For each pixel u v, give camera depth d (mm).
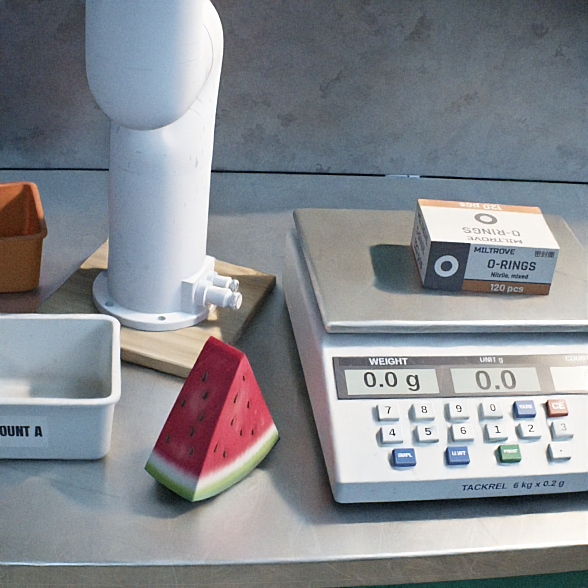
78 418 851
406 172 1410
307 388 970
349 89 1338
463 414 889
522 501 890
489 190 1402
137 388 975
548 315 957
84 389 959
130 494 855
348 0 1276
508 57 1342
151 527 826
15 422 845
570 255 1058
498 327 940
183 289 1031
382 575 834
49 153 1326
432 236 955
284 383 1004
